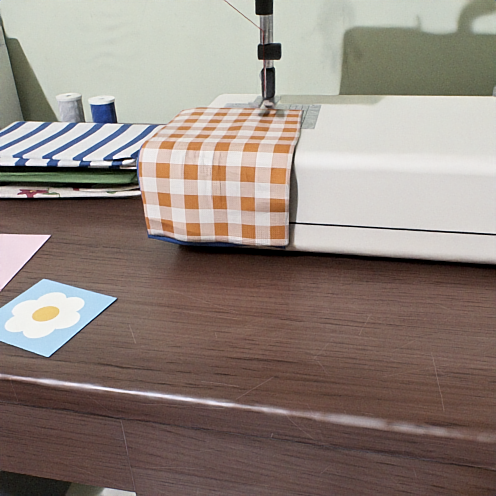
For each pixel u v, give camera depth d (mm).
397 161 328
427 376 271
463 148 334
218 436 297
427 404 255
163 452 313
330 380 271
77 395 279
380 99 449
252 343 299
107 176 475
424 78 627
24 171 488
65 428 350
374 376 272
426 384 266
